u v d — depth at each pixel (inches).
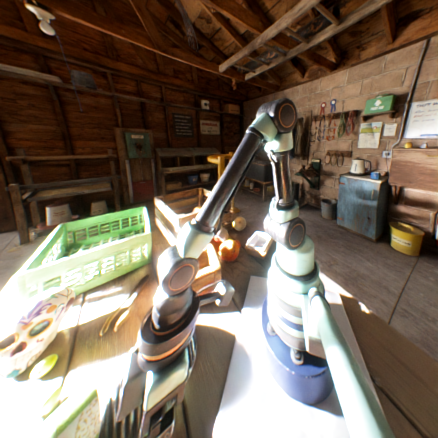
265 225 15.82
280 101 11.84
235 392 15.70
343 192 93.34
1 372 18.56
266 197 135.33
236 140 185.54
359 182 87.09
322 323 9.14
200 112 148.16
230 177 10.91
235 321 20.38
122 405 9.53
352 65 100.17
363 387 6.07
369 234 87.15
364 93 96.53
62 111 110.48
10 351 18.66
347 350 7.43
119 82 122.69
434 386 17.73
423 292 64.54
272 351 16.17
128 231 37.83
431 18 83.55
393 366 18.30
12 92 102.56
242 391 15.74
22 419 16.70
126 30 82.14
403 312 57.09
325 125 110.73
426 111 80.99
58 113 107.69
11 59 101.93
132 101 127.17
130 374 9.67
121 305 22.52
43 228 99.11
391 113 85.95
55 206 100.36
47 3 71.10
